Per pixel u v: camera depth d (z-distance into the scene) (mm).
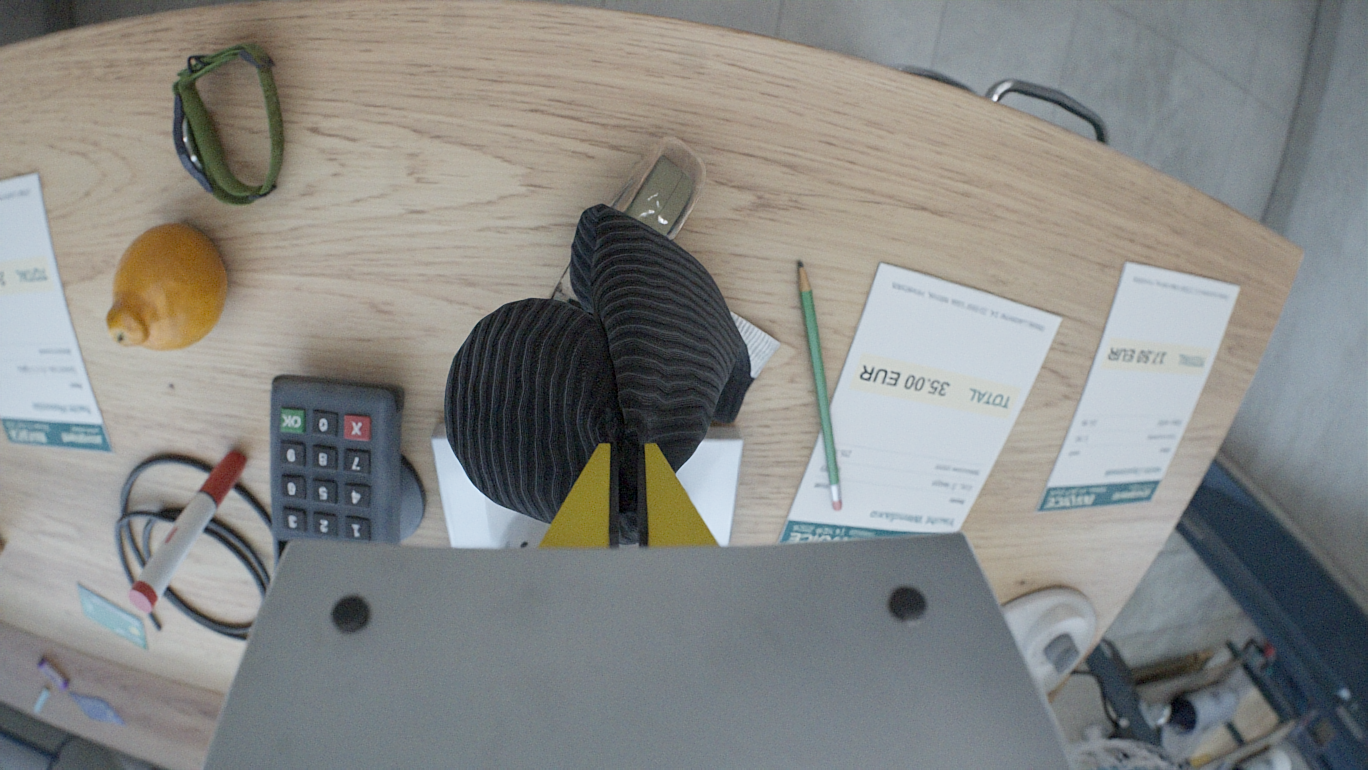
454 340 340
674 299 204
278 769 59
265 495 375
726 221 325
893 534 453
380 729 66
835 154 313
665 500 137
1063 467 444
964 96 301
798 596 90
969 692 77
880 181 322
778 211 325
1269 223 1311
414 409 358
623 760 68
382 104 270
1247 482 1351
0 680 474
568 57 274
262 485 371
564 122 289
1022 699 76
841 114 302
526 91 279
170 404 331
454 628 80
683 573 92
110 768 1371
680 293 211
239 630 433
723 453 379
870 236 338
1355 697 834
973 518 459
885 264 345
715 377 210
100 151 243
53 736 1286
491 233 313
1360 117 957
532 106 283
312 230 295
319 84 258
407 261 313
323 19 242
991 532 471
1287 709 2413
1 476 332
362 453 313
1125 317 382
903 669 80
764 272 342
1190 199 342
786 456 406
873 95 298
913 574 94
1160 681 2317
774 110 298
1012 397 403
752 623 86
